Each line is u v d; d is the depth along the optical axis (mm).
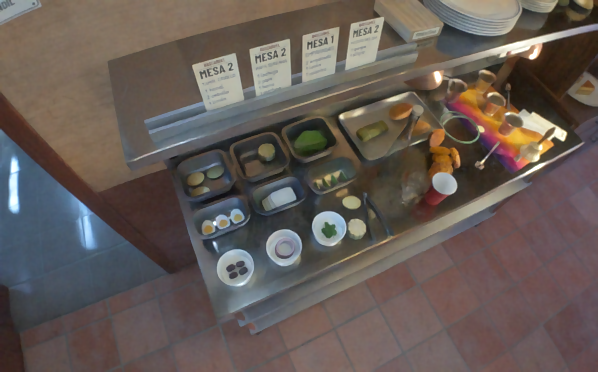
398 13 825
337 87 683
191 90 662
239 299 904
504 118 1189
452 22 780
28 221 1937
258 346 1669
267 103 641
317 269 955
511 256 1971
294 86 643
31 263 1805
